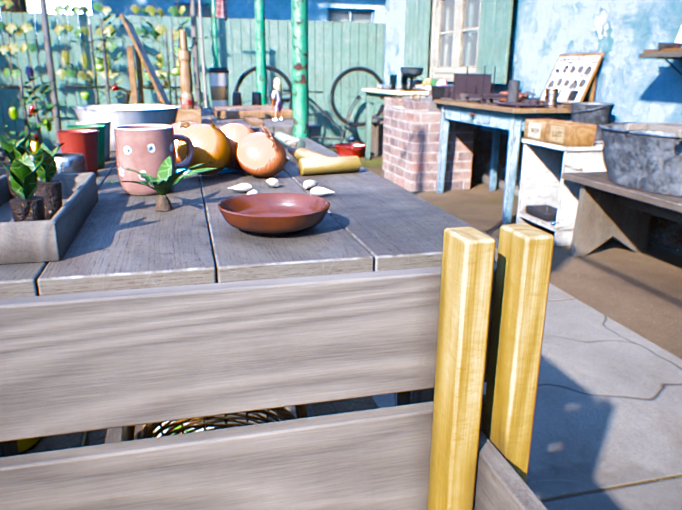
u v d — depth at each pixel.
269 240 0.668
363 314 0.574
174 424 1.050
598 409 1.735
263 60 2.933
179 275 0.570
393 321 0.584
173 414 0.554
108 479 0.557
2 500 0.537
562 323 2.330
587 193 3.093
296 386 0.578
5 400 0.512
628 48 3.464
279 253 0.620
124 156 0.875
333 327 0.570
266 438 0.586
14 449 0.666
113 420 0.542
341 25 7.368
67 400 0.526
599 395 1.810
